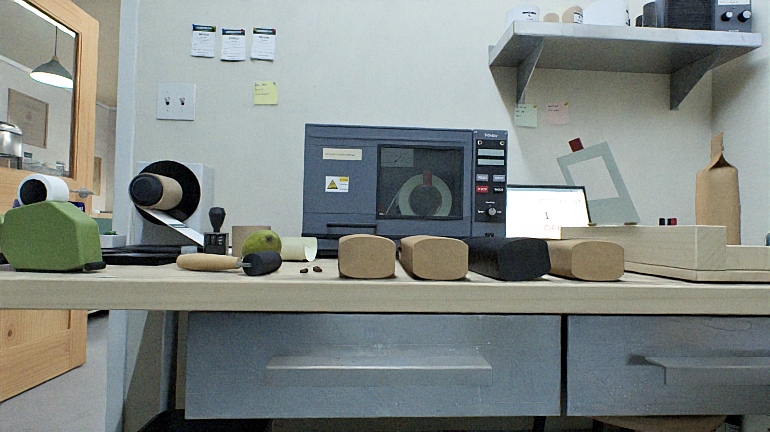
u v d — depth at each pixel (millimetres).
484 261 528
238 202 1132
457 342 469
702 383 451
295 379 423
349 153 784
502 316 473
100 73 4908
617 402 479
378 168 785
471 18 1187
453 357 465
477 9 1189
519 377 472
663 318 485
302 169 1145
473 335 470
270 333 456
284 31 1151
